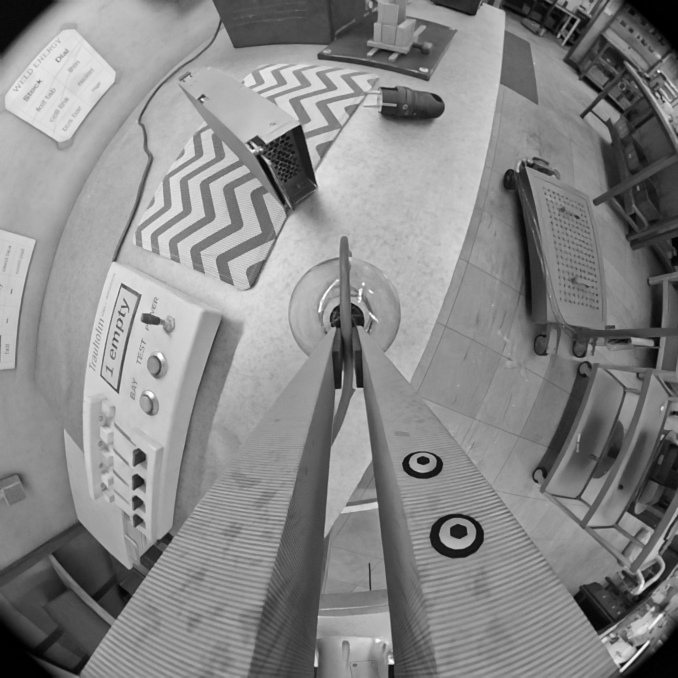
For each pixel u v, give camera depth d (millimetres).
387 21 135
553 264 820
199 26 176
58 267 236
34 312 226
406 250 203
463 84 195
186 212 213
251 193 208
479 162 197
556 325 877
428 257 202
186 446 217
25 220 146
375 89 203
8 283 149
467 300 1024
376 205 204
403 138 202
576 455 834
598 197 885
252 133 120
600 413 824
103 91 141
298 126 125
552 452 989
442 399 1033
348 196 206
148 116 225
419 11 193
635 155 549
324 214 207
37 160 112
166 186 215
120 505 184
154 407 173
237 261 209
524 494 998
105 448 182
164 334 175
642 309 920
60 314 234
